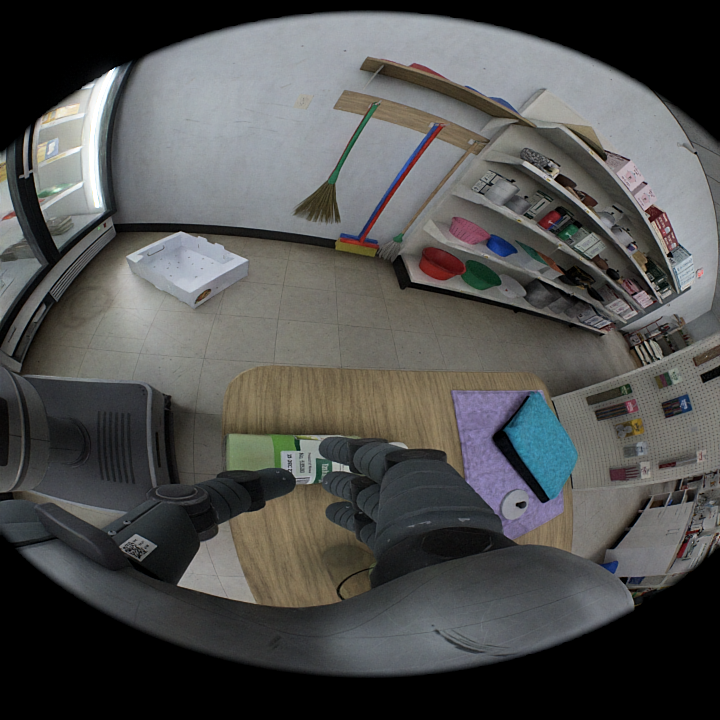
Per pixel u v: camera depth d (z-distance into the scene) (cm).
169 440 64.6
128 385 56.4
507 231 154.1
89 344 75.9
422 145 86.4
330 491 15.2
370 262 178.5
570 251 131.6
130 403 53.9
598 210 118.5
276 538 19.3
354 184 119.8
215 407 87.6
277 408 29.8
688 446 50.1
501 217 140.8
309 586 15.1
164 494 7.9
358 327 137.3
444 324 165.2
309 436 23.5
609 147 57.3
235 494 11.3
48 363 60.3
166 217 116.7
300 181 113.4
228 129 66.8
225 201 117.7
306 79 41.5
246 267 123.2
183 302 107.5
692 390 59.0
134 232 118.6
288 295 133.5
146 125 42.5
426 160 102.7
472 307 191.6
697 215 77.1
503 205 107.5
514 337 190.6
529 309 208.7
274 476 15.2
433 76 32.5
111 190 71.4
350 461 14.3
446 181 118.2
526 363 176.5
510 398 44.7
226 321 111.1
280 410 29.8
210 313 110.1
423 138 86.7
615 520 110.6
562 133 48.9
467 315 182.0
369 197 130.7
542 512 30.9
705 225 82.5
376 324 143.2
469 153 89.5
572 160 80.4
